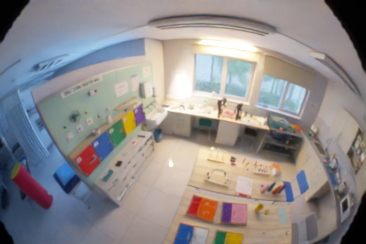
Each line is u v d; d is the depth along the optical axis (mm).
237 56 2134
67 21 340
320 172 1153
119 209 1679
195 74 2830
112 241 1192
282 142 2377
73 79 957
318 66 920
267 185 1090
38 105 614
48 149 2717
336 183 659
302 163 1861
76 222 1277
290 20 307
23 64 410
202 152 1820
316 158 1386
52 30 319
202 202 1102
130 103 2038
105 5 375
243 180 1365
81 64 2735
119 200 1715
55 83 758
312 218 583
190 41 2304
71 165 1096
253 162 1593
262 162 1573
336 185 632
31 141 1576
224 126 2669
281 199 1026
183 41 2351
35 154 1763
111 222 1460
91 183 1423
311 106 1845
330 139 1247
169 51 2602
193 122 3389
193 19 783
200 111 2788
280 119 2254
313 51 533
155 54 2397
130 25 954
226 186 1311
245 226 844
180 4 544
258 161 1598
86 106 1212
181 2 510
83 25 541
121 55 2230
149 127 2707
